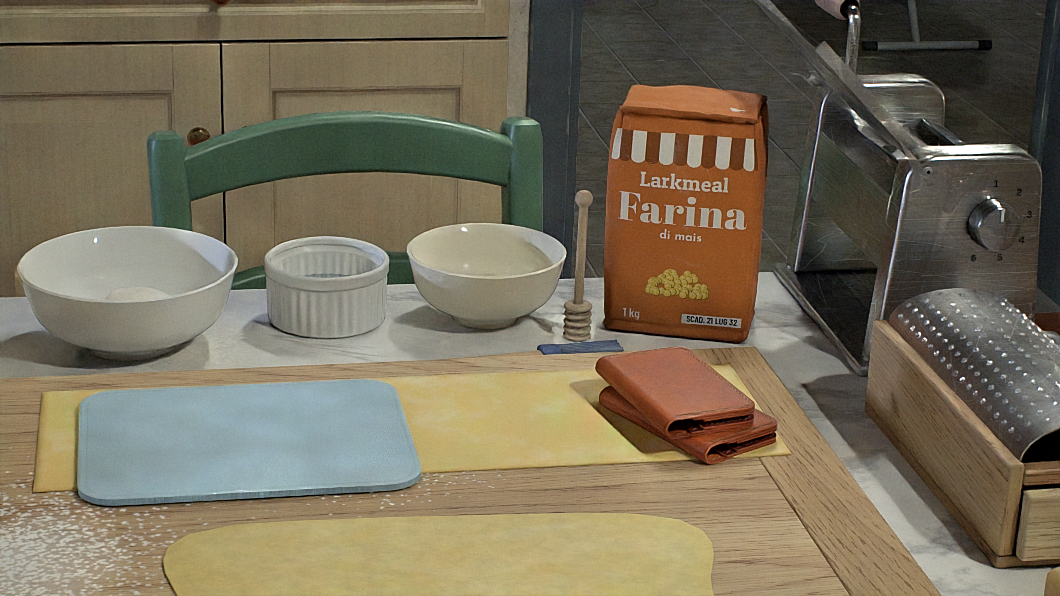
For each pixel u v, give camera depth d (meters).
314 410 1.274
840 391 1.401
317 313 1.449
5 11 2.968
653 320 1.476
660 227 1.448
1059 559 1.178
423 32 3.085
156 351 1.410
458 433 1.260
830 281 1.577
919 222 1.389
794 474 1.224
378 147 1.922
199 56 3.037
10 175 3.054
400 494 1.183
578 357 1.380
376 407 1.282
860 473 1.283
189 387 1.300
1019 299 1.424
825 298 1.542
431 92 3.129
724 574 1.107
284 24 3.043
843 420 1.357
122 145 3.067
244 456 1.211
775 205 4.473
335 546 1.117
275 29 3.043
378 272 1.458
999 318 1.299
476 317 1.458
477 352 1.444
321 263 1.521
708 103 1.431
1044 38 3.976
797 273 1.591
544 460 1.229
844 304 1.532
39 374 1.383
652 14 6.094
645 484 1.205
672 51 5.693
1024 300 1.425
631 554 1.120
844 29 5.999
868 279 1.583
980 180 1.385
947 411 1.232
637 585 1.088
